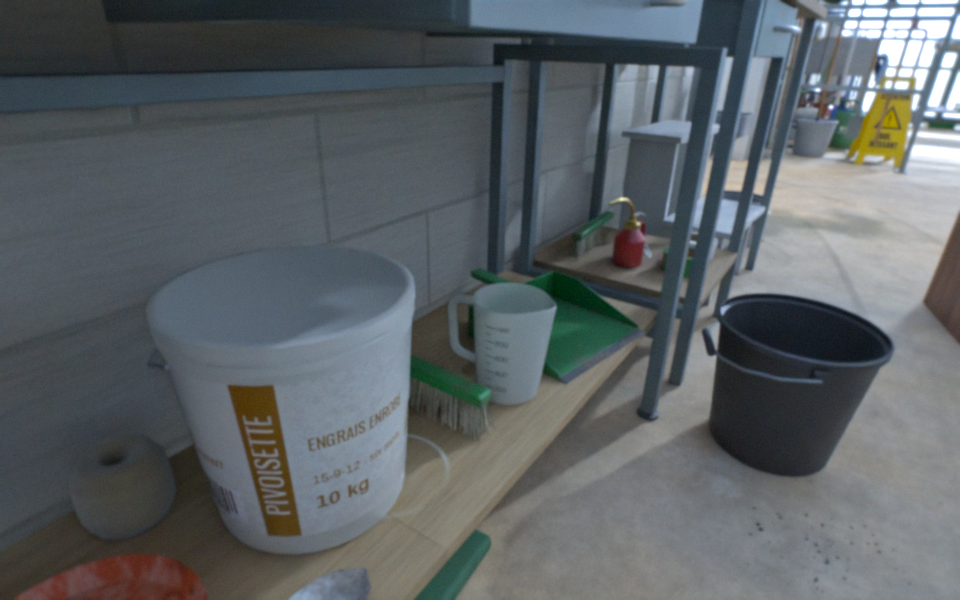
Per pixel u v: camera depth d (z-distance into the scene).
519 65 1.236
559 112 1.453
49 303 0.594
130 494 0.553
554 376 0.877
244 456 0.496
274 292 0.540
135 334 0.679
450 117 1.080
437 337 0.995
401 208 1.029
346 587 0.518
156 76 0.572
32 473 0.624
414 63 0.959
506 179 1.207
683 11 0.605
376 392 0.519
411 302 0.539
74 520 0.600
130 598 0.497
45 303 0.591
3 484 0.603
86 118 0.579
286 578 0.541
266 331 0.467
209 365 0.448
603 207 1.903
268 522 0.538
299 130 0.800
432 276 1.168
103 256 0.626
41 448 0.625
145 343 0.693
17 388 0.590
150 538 0.581
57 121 0.559
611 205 1.964
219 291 0.539
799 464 1.006
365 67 0.833
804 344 1.138
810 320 1.121
